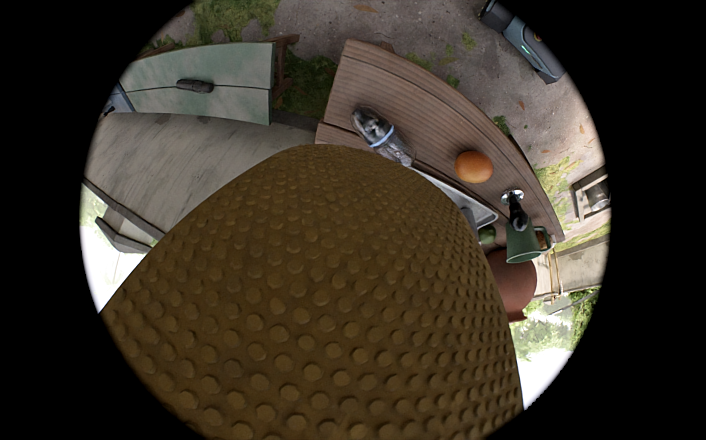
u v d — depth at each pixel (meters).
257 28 0.410
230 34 0.403
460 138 0.201
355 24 0.417
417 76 0.142
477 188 0.283
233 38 0.432
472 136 0.189
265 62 0.343
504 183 0.241
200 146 0.681
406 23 0.365
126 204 0.394
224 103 0.483
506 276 0.401
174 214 0.518
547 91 0.285
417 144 0.239
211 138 0.721
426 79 0.141
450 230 0.053
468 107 0.152
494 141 0.178
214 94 0.433
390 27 0.403
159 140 0.587
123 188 0.401
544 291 1.338
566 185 0.648
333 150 0.084
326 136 0.264
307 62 0.632
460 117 0.171
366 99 0.190
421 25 0.353
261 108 0.520
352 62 0.143
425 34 0.388
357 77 0.162
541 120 0.440
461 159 0.208
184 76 0.315
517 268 0.381
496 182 0.248
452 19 0.272
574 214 0.818
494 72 0.401
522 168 0.190
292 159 0.062
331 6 0.335
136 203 0.431
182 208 0.543
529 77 0.301
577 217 0.817
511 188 0.242
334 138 0.265
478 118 0.159
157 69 0.228
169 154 0.594
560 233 0.291
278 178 0.050
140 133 0.535
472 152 0.197
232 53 0.290
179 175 0.585
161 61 0.206
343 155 0.081
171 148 0.610
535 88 0.324
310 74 0.700
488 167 0.183
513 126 0.597
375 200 0.055
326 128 0.248
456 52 0.411
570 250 1.441
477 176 0.198
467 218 0.333
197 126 0.720
